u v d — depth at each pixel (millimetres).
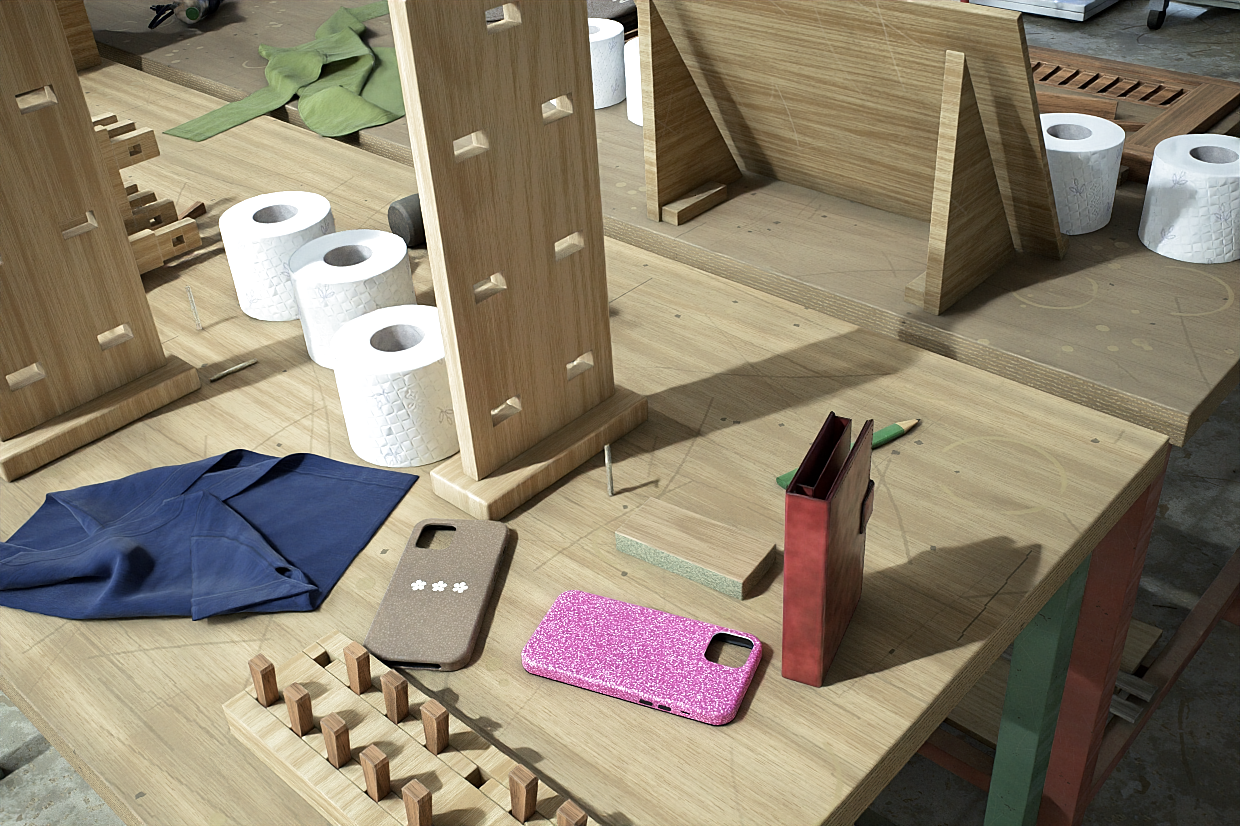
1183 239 1243
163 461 1062
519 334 947
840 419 797
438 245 858
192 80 1966
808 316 1205
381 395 993
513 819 697
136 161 1335
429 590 888
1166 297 1195
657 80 1314
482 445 960
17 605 912
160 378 1132
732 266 1324
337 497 1001
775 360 1141
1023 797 1208
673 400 1095
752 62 1294
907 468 993
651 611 856
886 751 758
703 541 905
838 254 1310
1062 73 1669
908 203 1349
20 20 950
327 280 1121
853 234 1348
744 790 739
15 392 1051
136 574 918
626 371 1140
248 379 1167
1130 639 1635
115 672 853
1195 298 1191
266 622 886
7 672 859
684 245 1360
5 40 947
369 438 1025
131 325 1110
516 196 893
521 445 995
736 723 783
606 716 794
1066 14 4327
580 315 994
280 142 1681
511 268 915
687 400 1094
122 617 899
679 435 1050
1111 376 1087
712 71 1357
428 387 998
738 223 1387
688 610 871
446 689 821
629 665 815
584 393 1033
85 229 1052
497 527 944
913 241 1326
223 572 924
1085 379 1087
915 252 1304
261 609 888
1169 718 1751
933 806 1650
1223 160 1258
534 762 766
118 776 776
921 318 1189
